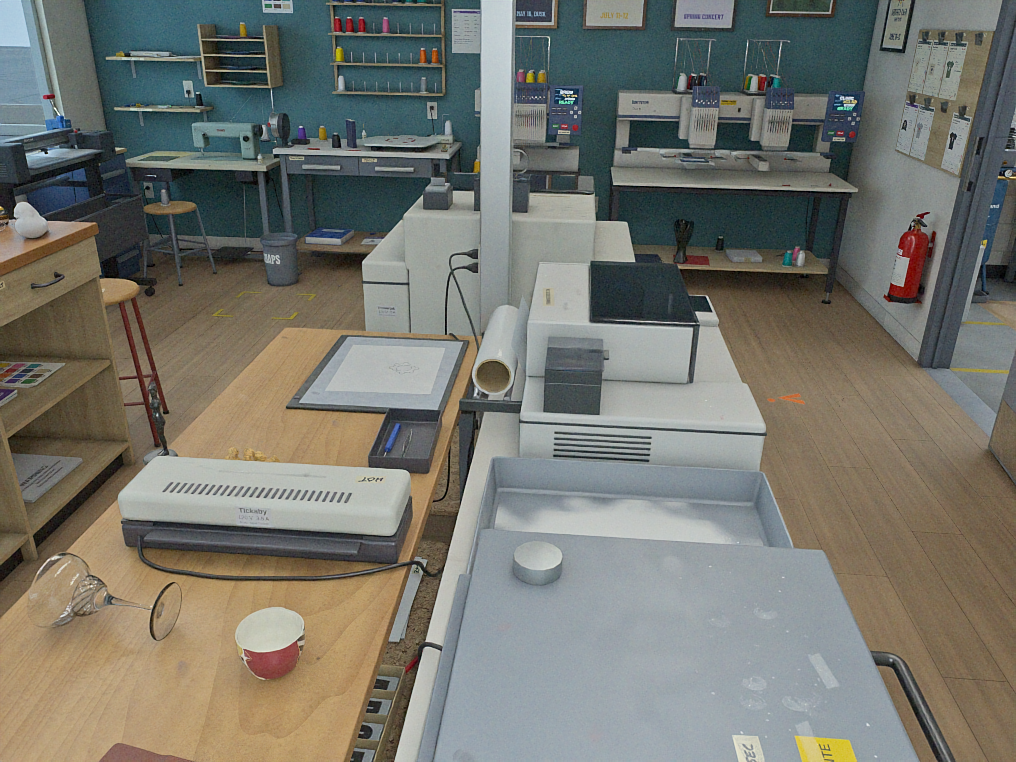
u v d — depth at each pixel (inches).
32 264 104.64
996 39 150.49
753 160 214.03
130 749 39.00
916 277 174.86
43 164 173.97
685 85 210.46
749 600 37.60
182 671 43.82
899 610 102.47
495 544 41.34
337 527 51.47
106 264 209.99
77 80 229.46
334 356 84.01
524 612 36.62
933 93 176.22
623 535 55.69
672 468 59.25
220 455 65.42
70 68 226.07
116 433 130.76
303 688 42.83
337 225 250.30
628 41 222.36
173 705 41.65
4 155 165.23
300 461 64.71
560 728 30.64
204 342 183.24
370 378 78.96
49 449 128.45
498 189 85.10
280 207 249.60
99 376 126.82
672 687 32.61
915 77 186.17
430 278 93.78
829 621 36.36
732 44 220.40
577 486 60.31
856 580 107.89
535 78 228.26
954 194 165.21
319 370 80.66
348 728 40.46
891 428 148.82
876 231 206.99
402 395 75.54
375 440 65.23
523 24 222.67
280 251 217.92
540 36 209.49
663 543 41.63
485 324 91.26
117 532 55.49
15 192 182.89
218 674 43.65
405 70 230.44
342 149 218.70
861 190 219.37
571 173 224.08
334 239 232.01
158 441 138.42
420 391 76.36
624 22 220.27
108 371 126.32
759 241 240.97
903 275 175.22
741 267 216.17
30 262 103.60
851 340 190.16
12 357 125.61
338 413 72.66
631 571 39.47
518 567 38.61
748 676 33.22
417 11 223.99
